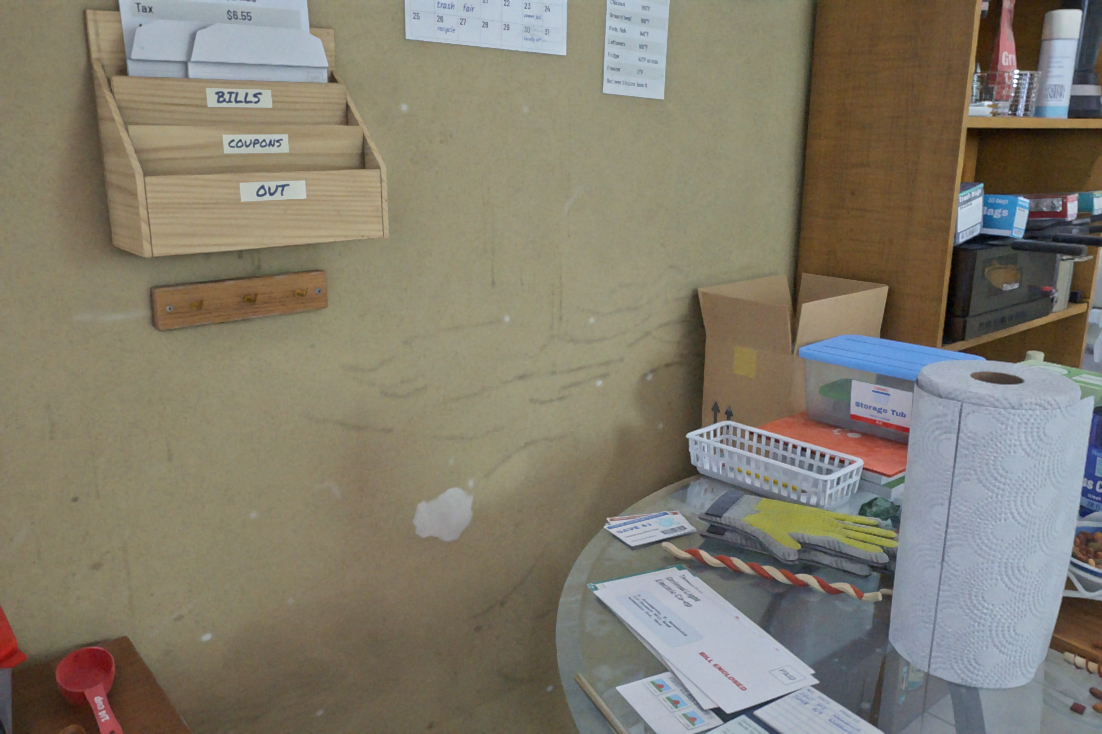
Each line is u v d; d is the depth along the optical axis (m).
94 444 1.037
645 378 1.620
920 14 1.555
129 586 1.096
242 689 1.223
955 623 0.821
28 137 0.935
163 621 1.132
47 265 0.970
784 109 1.720
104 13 0.950
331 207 1.036
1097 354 1.166
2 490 0.985
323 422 1.221
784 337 1.495
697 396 1.725
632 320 1.568
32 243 0.956
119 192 0.949
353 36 1.139
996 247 1.634
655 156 1.524
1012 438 0.764
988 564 0.796
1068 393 0.772
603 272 1.501
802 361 1.519
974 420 0.774
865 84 1.654
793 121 1.745
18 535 1.005
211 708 1.199
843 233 1.738
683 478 1.748
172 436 1.093
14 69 0.915
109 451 1.049
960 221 1.603
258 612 1.215
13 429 0.980
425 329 1.297
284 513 1.211
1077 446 0.801
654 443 1.671
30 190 0.945
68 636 1.061
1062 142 2.052
